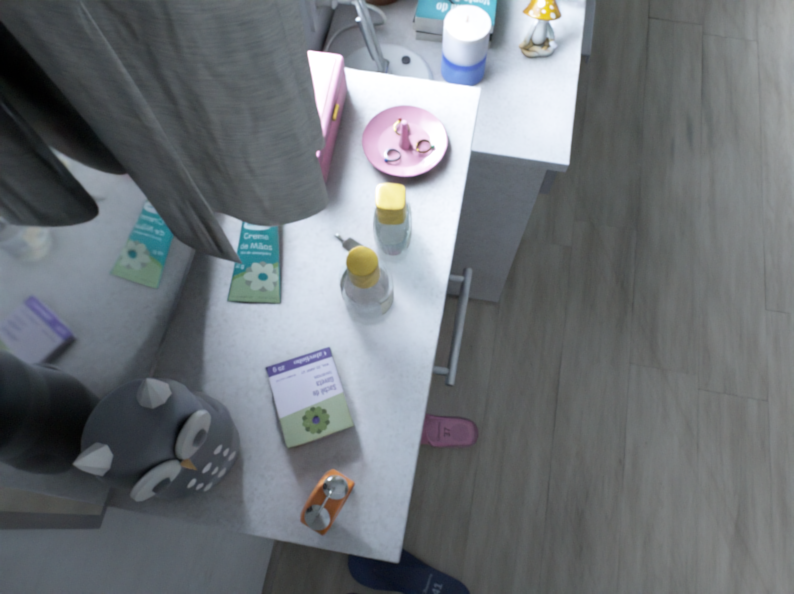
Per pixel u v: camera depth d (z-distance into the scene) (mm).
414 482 1555
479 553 1494
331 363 658
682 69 2038
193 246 536
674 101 1990
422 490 1548
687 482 1557
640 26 2104
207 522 612
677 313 1723
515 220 1257
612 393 1640
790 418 1617
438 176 760
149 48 367
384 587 1453
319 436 630
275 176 485
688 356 1678
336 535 608
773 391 1643
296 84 412
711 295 1743
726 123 1959
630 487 1552
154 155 403
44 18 302
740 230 1819
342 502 563
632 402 1631
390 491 624
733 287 1753
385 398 658
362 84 811
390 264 716
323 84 737
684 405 1629
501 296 1740
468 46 993
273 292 697
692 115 1970
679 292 1746
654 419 1615
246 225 698
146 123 369
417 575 1462
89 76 341
